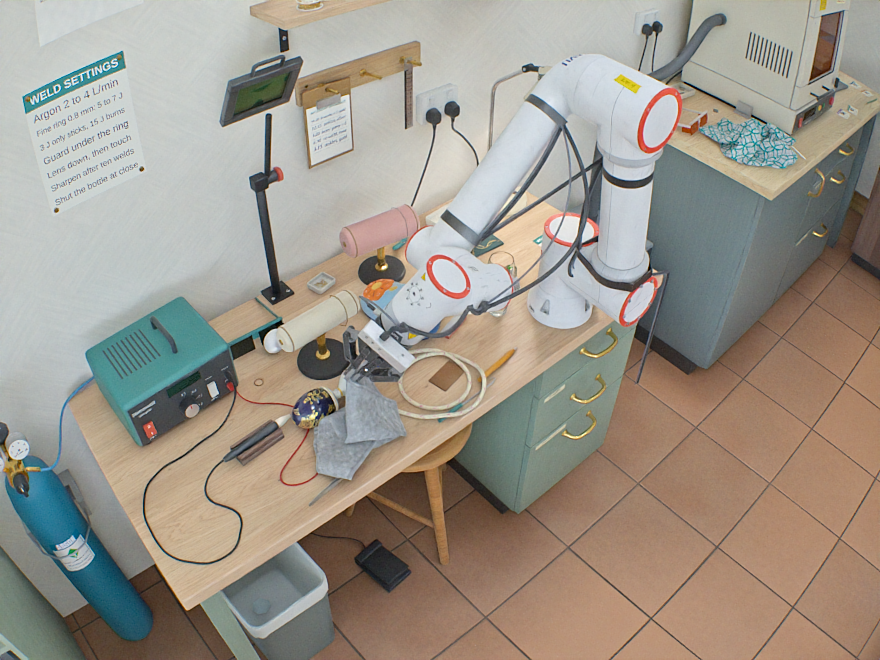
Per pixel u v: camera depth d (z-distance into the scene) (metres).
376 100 1.595
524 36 1.807
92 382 1.445
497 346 1.522
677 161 2.108
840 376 2.495
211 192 1.423
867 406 2.379
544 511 2.092
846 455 2.218
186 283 1.501
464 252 1.196
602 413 2.010
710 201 2.078
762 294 2.446
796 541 1.978
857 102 2.439
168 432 1.331
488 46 1.739
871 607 1.757
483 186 1.191
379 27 1.481
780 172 1.937
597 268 1.362
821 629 1.737
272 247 1.536
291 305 1.604
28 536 1.497
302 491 1.248
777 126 2.124
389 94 1.612
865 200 3.293
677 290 2.351
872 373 2.505
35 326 1.267
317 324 1.377
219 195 1.441
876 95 2.547
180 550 1.143
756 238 2.042
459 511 2.090
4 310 1.193
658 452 2.251
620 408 2.388
